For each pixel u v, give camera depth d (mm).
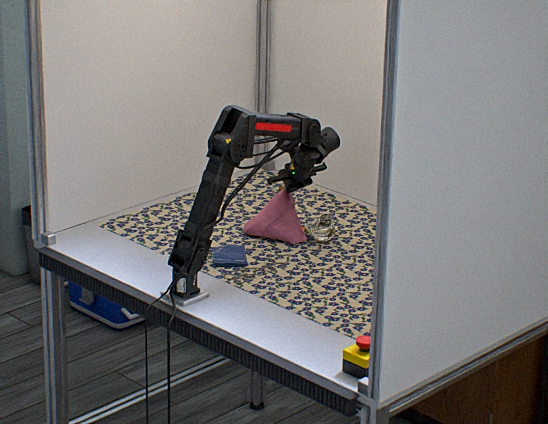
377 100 4092
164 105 4135
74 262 3804
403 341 3157
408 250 3079
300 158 3764
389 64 2905
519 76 3197
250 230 3957
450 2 2950
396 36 2868
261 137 4415
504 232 3325
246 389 4846
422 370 3240
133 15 3962
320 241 3952
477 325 3351
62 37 3810
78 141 3945
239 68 4309
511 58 3157
